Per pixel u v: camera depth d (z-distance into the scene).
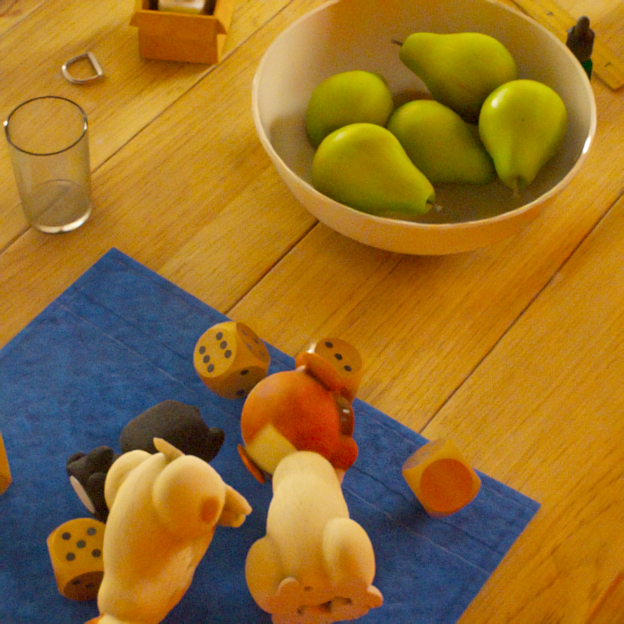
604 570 1.064
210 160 1.290
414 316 1.196
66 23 1.391
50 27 1.387
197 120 1.318
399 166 1.177
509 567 1.065
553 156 1.219
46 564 1.055
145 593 0.965
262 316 1.193
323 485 1.017
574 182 1.283
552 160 1.252
